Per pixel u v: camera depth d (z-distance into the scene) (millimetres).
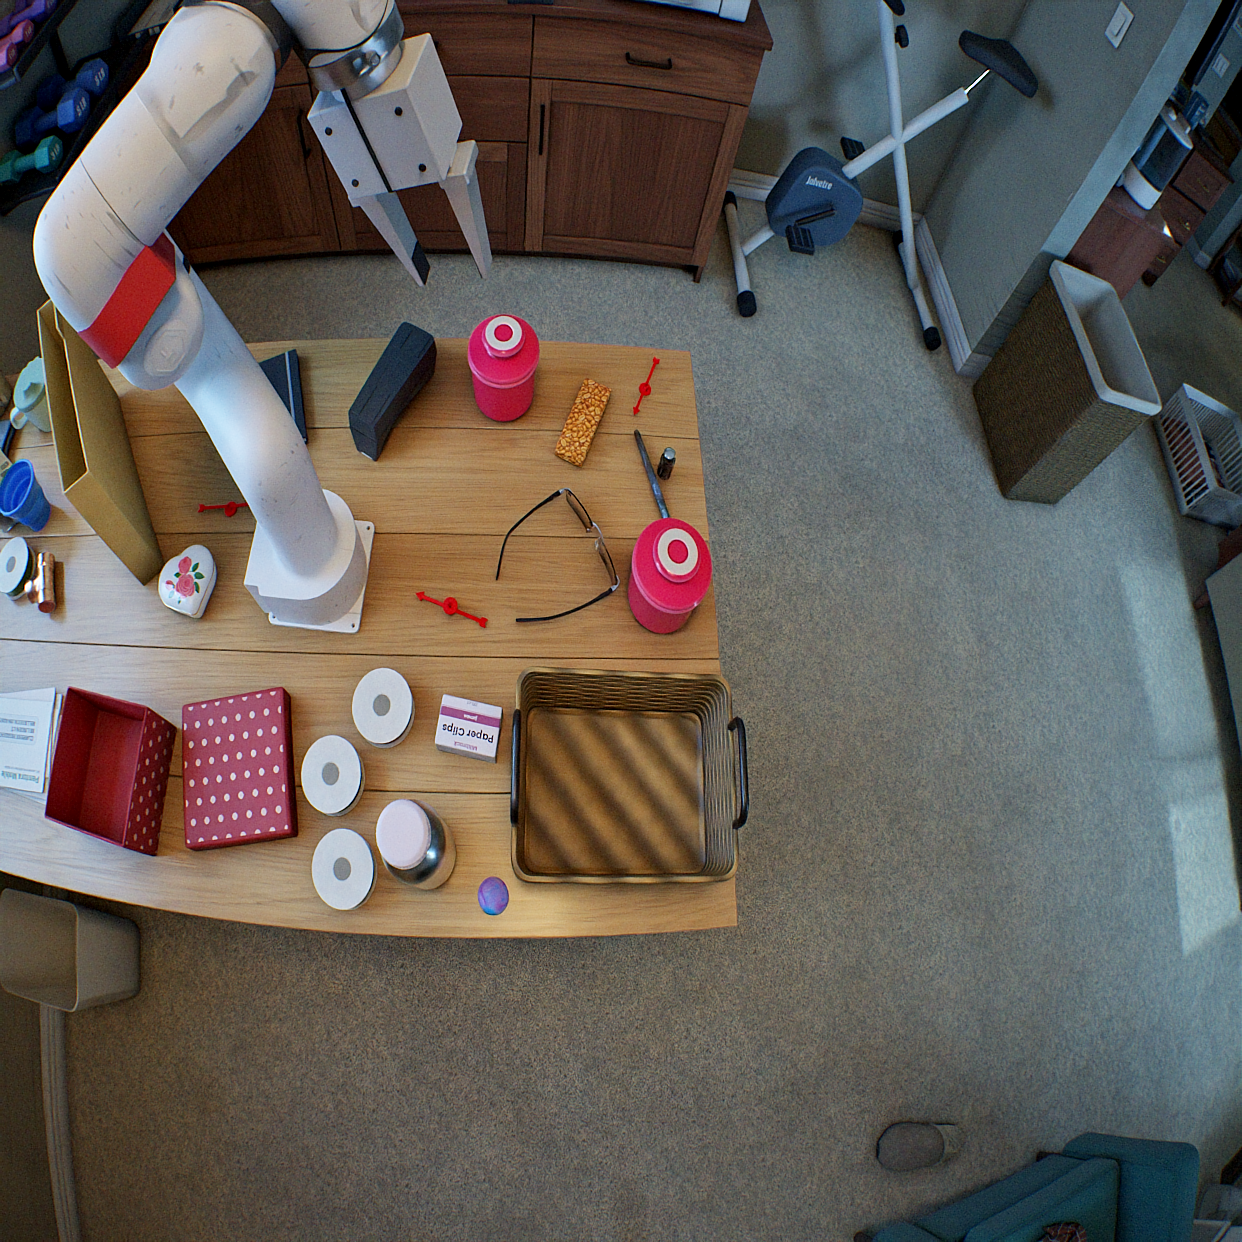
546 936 720
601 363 983
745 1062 1366
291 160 1554
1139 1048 1443
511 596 845
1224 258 3014
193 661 756
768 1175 1282
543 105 1516
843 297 2176
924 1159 1263
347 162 449
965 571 1877
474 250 552
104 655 735
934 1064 1400
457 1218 1173
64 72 973
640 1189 1246
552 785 770
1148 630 1944
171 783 703
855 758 1637
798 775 1603
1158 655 1917
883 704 1696
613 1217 1218
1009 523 1970
